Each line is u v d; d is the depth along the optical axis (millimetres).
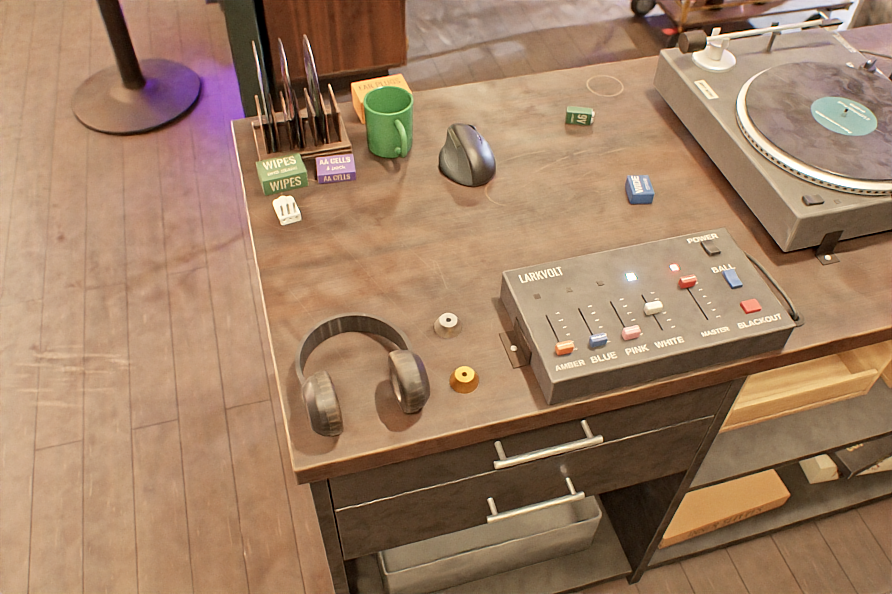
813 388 1503
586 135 1355
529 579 1700
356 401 995
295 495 1886
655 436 1225
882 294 1126
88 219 2494
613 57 3146
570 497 1223
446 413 985
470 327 1075
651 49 3190
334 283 1124
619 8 3400
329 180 1261
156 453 1953
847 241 1196
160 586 1735
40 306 2256
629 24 3314
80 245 2418
